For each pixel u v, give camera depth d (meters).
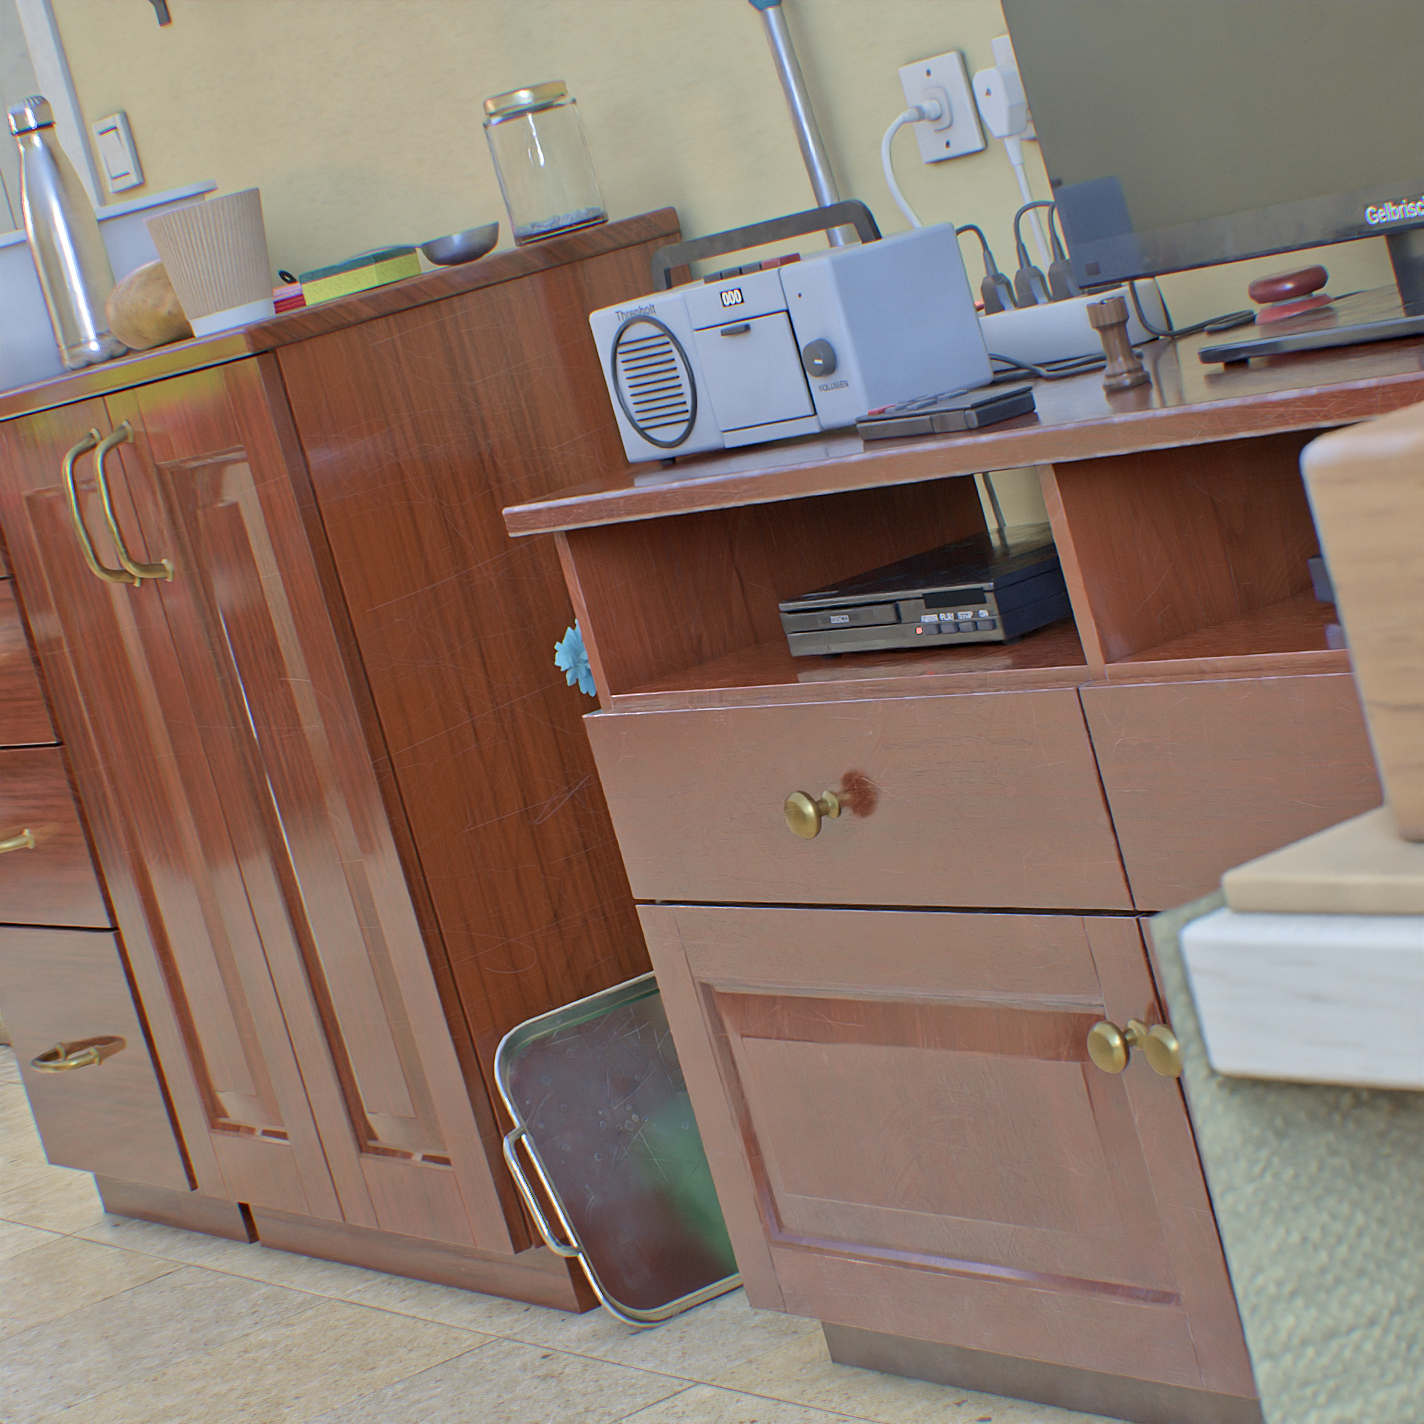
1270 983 0.464
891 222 3.241
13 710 3.971
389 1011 3.445
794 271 2.763
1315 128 2.437
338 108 3.963
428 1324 3.516
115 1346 3.732
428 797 3.346
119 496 3.590
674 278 3.480
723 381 2.862
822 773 2.741
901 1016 2.763
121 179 4.414
